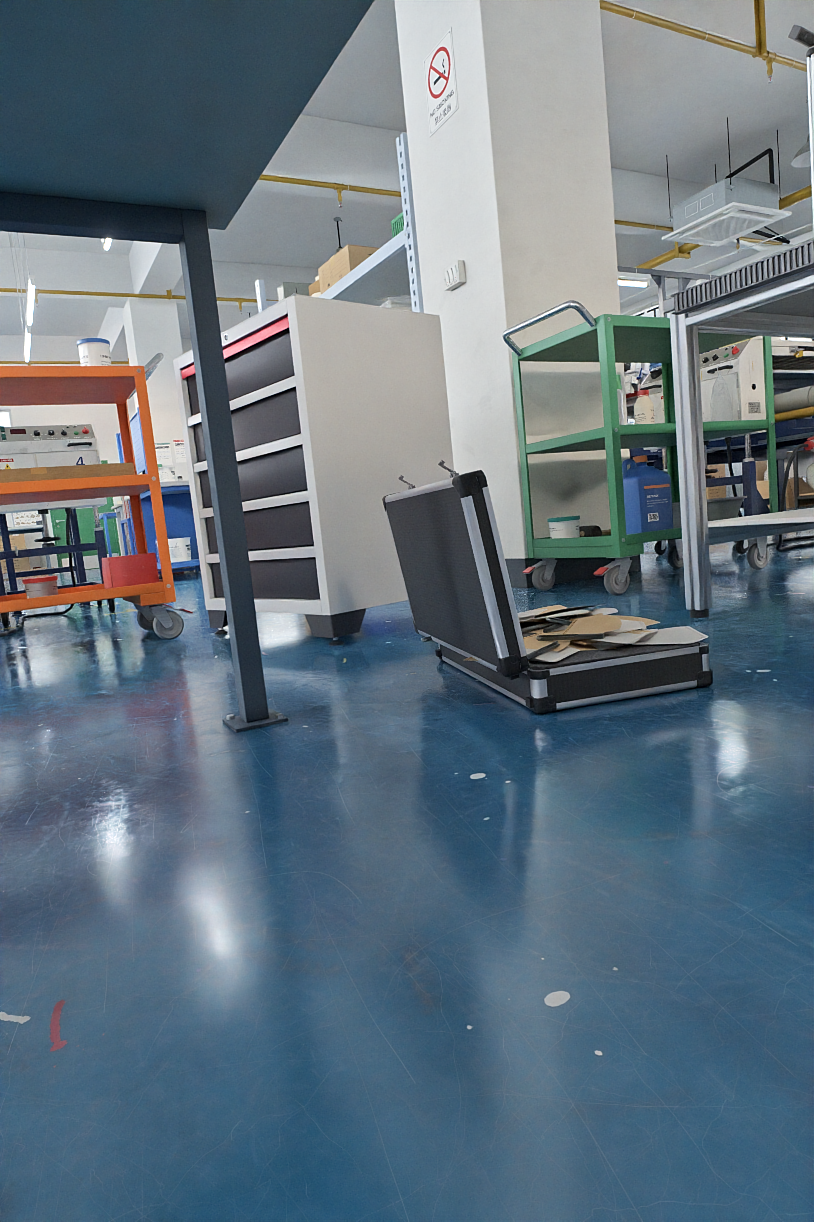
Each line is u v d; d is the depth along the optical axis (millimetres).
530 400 2902
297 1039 457
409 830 752
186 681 1693
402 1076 417
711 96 7099
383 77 6281
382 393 2050
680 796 766
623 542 2379
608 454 2355
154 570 2456
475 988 489
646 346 2677
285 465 2038
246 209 8561
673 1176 338
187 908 636
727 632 1617
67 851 786
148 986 528
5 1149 392
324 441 1926
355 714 1240
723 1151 348
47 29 715
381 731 1122
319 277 4239
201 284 1154
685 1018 440
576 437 2477
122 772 1047
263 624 2638
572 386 2994
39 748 1227
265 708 1246
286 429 2007
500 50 2740
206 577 2448
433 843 716
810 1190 324
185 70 802
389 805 824
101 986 534
